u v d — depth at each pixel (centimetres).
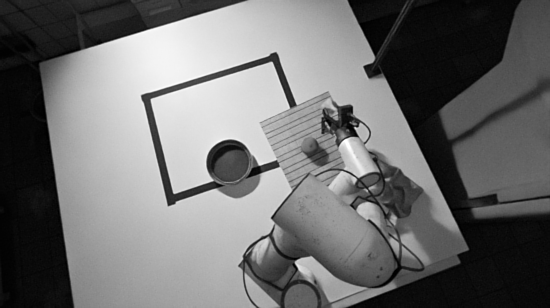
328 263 48.4
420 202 107.1
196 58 124.0
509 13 232.8
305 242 49.3
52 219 196.4
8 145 210.4
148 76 122.1
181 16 157.1
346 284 100.3
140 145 114.4
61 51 226.4
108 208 108.2
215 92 119.8
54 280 186.4
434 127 154.0
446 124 143.1
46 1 185.5
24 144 210.4
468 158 124.9
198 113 117.5
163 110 118.1
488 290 181.1
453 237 103.7
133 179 110.9
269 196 108.5
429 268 101.5
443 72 220.2
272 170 111.0
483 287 181.6
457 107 133.9
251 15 129.2
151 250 104.1
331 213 48.2
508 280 182.4
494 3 235.4
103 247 104.7
